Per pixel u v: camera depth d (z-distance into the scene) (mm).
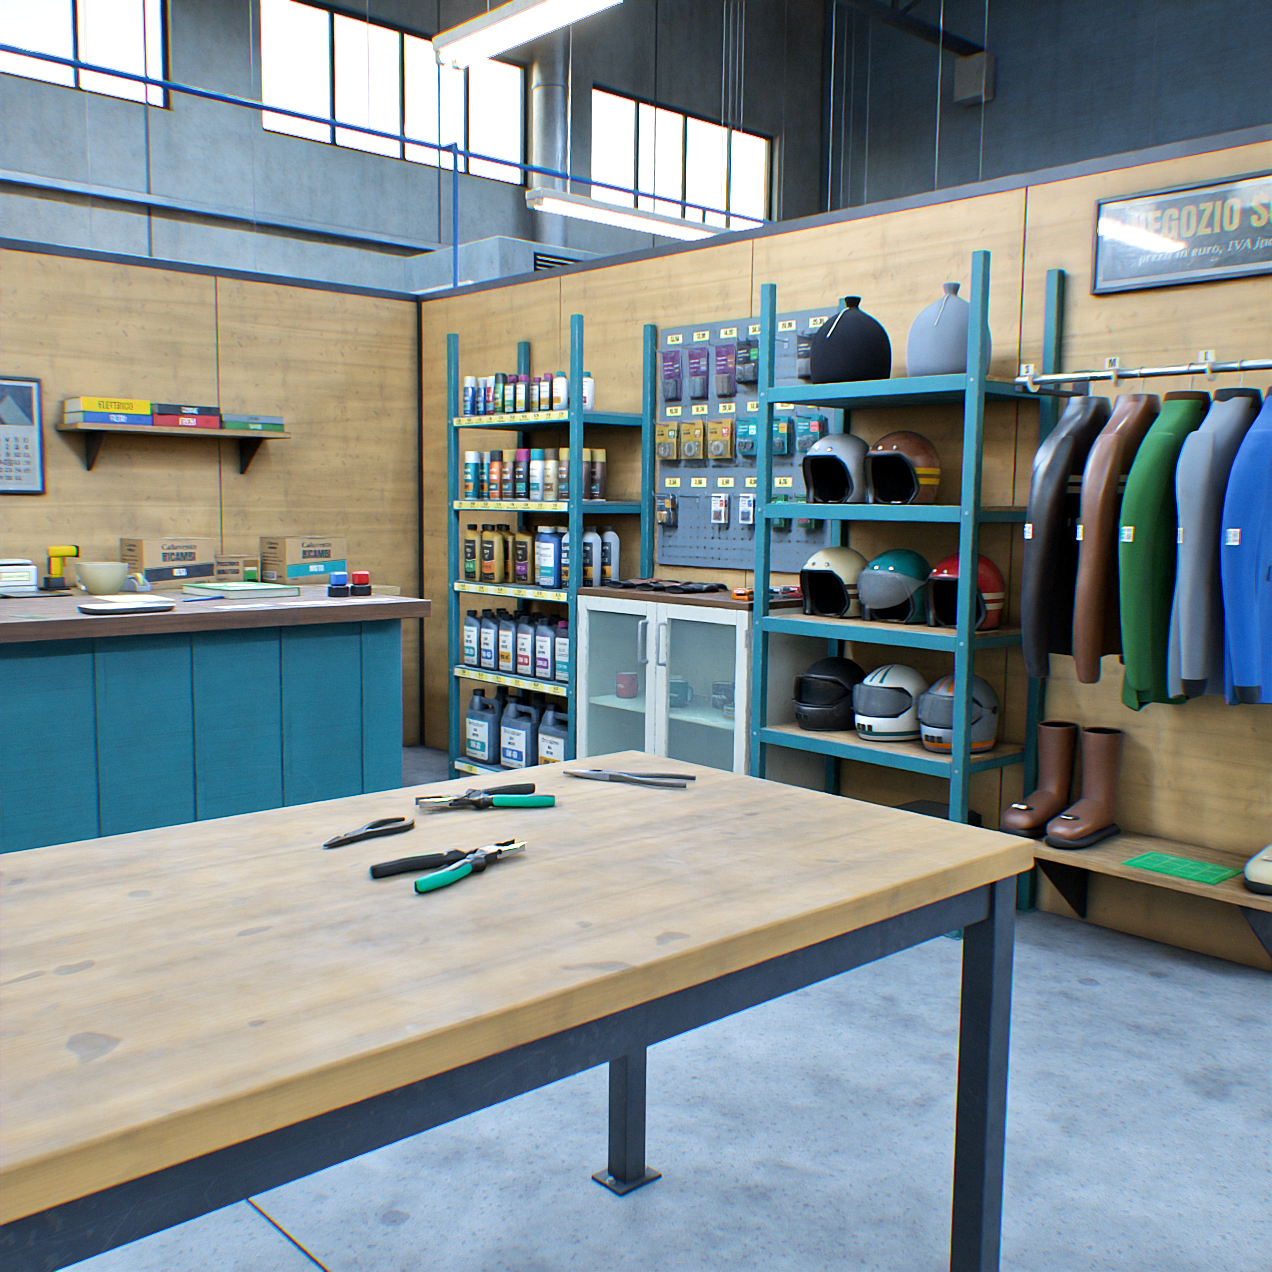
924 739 3765
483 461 5359
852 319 3932
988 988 1709
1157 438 3035
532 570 5186
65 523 5170
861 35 13600
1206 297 3417
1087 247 3654
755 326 4576
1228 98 10876
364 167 10394
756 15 13247
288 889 1460
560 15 3717
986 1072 1720
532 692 5706
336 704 3446
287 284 5719
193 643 3157
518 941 1297
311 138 10150
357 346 5983
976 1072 1732
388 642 3539
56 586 5012
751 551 4661
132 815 3098
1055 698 3819
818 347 3954
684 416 4869
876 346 3933
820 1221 2197
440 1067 1084
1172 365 3496
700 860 1597
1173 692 3006
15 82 8602
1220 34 10891
